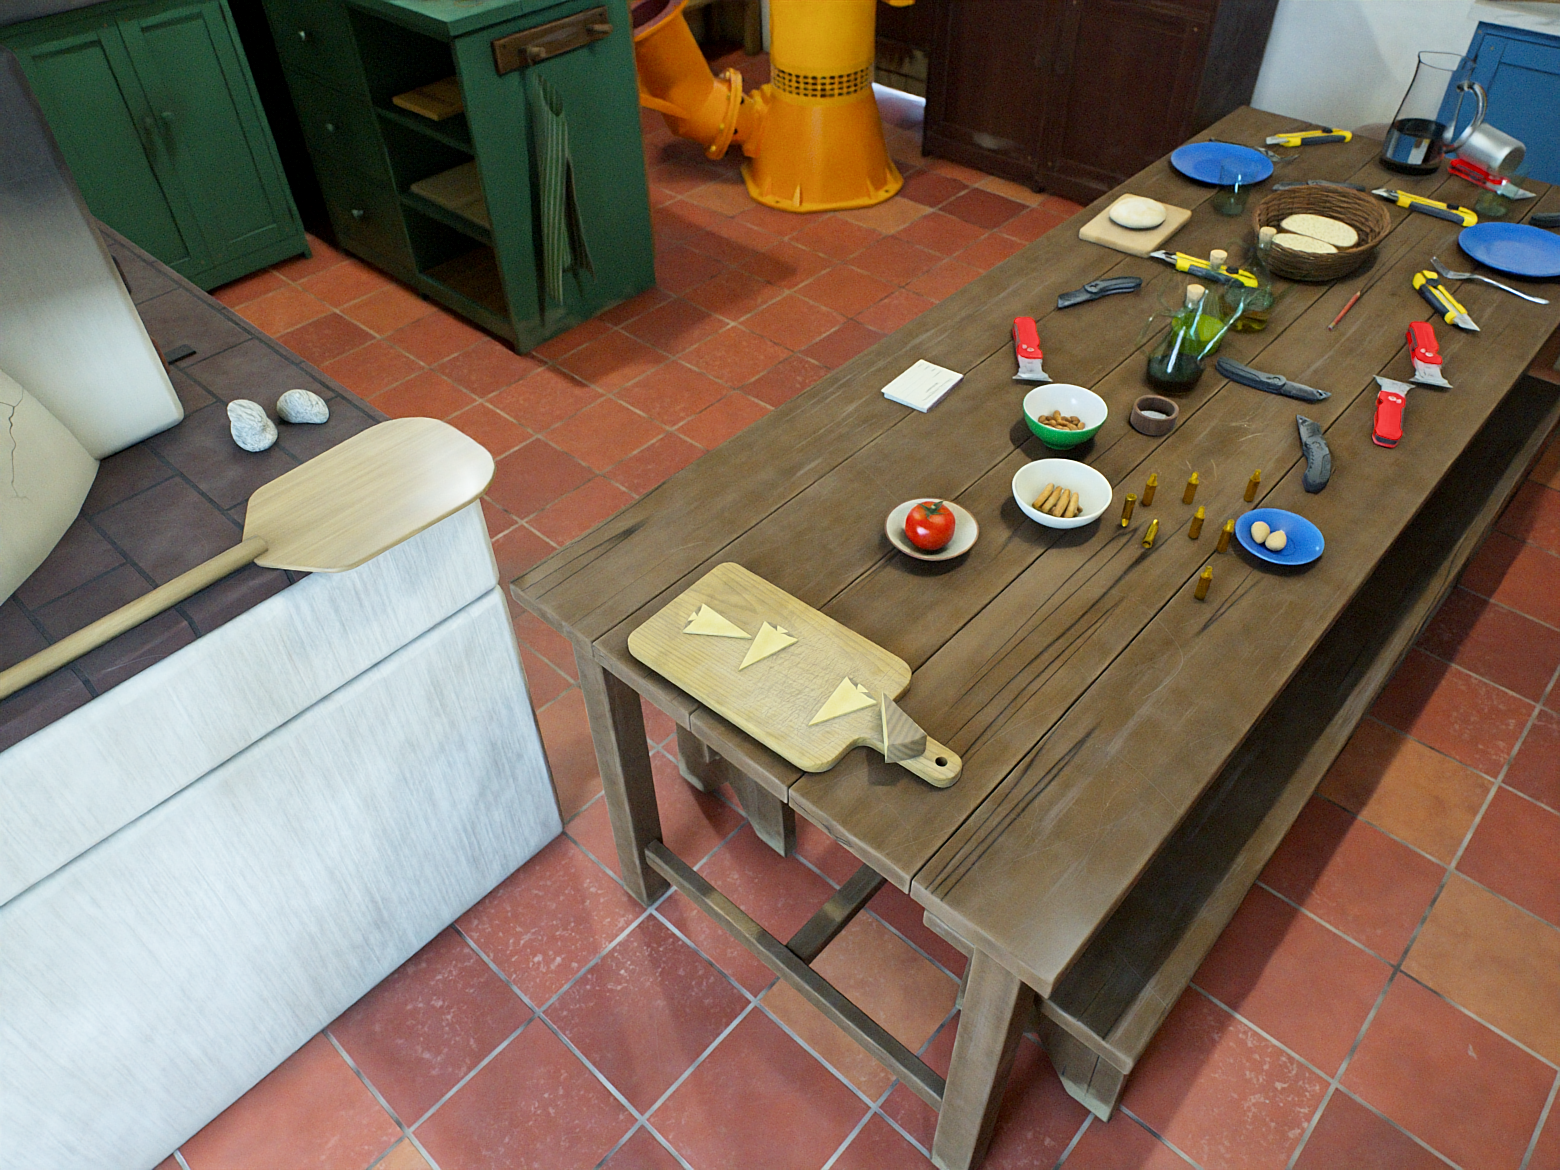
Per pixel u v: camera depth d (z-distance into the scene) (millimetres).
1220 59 3365
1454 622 2388
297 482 1429
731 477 1578
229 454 1490
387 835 1671
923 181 4024
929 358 1791
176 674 1268
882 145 3912
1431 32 3272
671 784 2120
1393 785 2087
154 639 1243
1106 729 1238
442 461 1455
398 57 3045
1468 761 2123
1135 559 1438
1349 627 1768
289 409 1523
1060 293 1933
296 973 1662
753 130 3891
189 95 3191
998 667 1308
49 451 1379
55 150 1273
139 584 1308
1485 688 2253
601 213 3209
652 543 1479
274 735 1427
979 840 1138
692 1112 1682
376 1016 1800
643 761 1690
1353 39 3420
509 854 1936
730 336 3283
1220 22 3246
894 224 3783
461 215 3118
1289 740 1608
